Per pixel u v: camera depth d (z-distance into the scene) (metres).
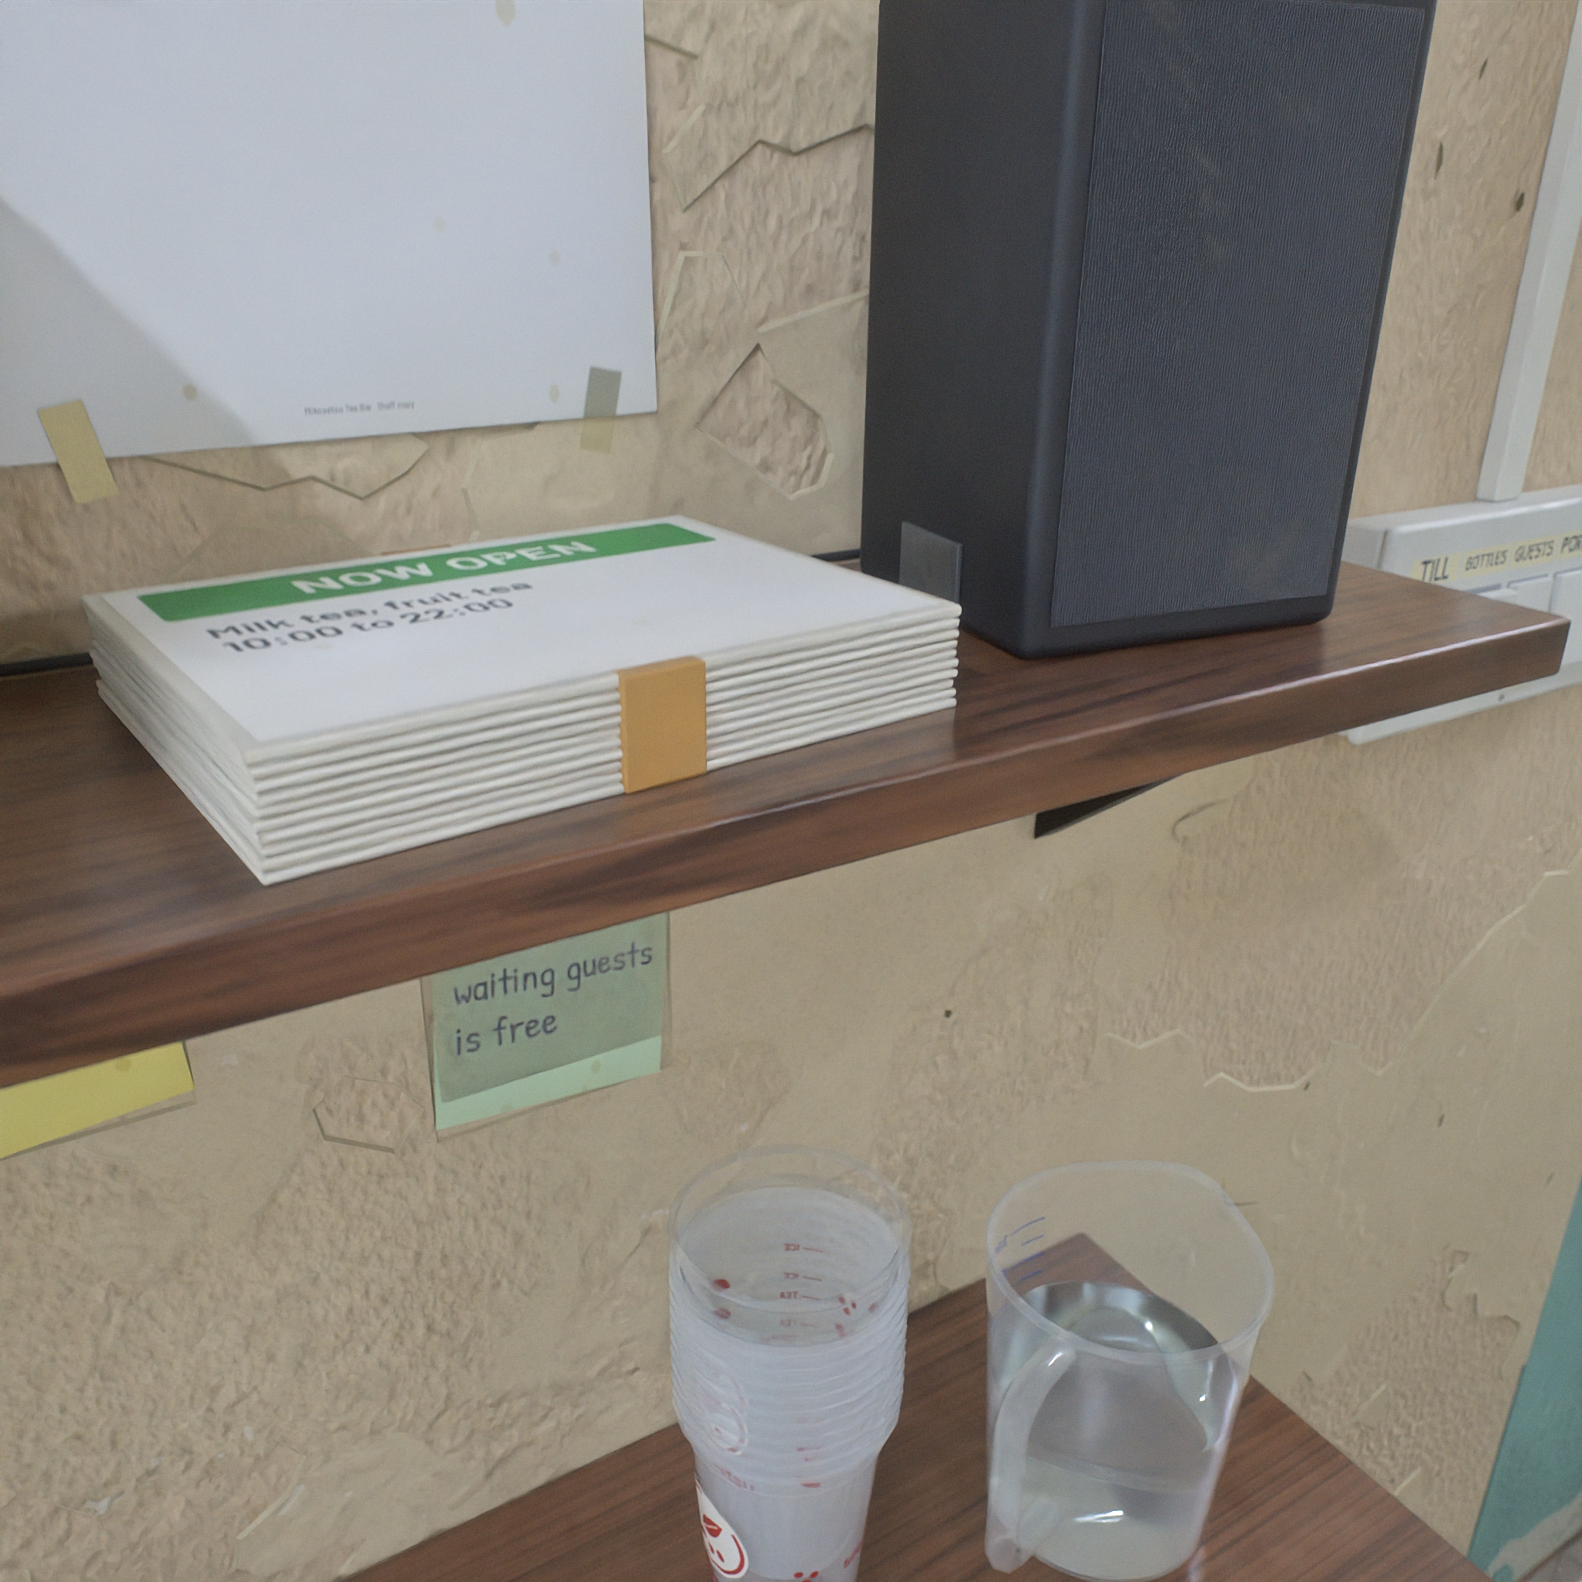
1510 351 0.745
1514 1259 1.184
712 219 0.486
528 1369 0.625
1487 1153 1.082
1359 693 0.446
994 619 0.449
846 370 0.534
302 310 0.423
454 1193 0.570
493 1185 0.579
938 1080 0.706
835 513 0.554
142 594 0.389
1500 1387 1.274
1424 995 0.946
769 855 0.340
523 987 0.555
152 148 0.388
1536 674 0.499
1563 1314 1.291
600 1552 0.620
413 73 0.416
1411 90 0.418
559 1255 0.612
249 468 0.432
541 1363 0.628
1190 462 0.434
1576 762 0.947
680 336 0.493
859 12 0.487
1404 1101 0.980
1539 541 0.767
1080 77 0.375
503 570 0.420
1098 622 0.444
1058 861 0.697
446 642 0.351
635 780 0.340
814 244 0.510
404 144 0.422
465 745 0.310
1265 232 0.414
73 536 0.414
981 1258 0.778
